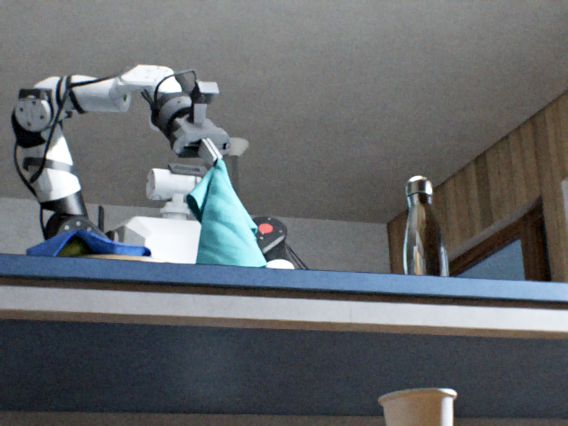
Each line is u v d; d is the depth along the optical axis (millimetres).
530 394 2655
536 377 2514
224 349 2185
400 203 6872
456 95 5674
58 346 2108
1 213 6452
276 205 6795
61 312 1778
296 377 2401
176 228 3065
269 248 3157
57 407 2520
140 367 2266
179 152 2772
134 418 2594
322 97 5616
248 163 6250
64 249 2225
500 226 6205
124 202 6633
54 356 2165
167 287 1837
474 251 6455
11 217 6463
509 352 2317
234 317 1856
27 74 5260
